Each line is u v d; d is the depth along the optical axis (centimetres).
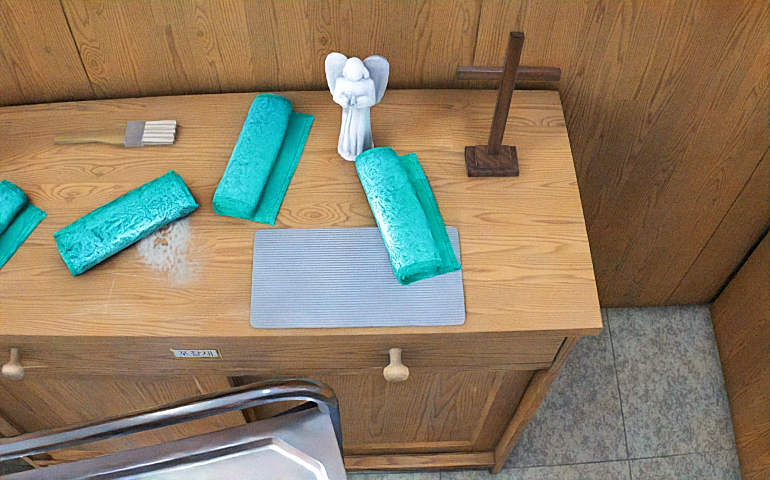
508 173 114.7
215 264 107.3
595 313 104.6
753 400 171.8
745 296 177.4
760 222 164.2
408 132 119.2
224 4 108.3
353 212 111.8
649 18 112.1
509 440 153.3
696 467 177.2
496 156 114.4
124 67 118.1
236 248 108.6
